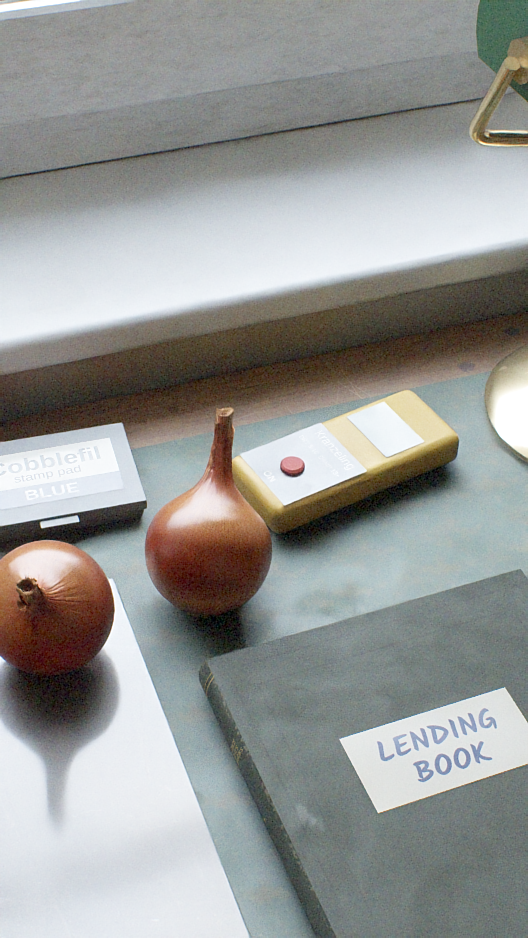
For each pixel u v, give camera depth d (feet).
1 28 3.371
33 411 3.502
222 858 2.580
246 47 3.612
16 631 2.708
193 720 2.794
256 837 2.612
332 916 2.409
